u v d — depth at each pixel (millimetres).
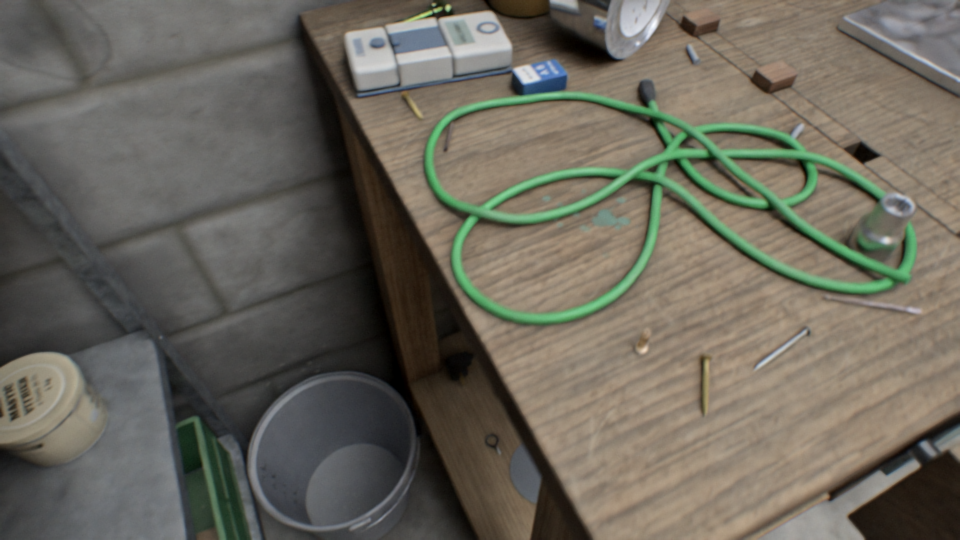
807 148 514
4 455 741
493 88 569
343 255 980
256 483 987
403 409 1069
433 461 1247
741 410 364
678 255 440
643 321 404
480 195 479
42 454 701
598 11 532
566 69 588
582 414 363
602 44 559
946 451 351
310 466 1212
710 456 346
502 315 402
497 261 437
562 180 490
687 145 517
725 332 399
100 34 600
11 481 721
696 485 336
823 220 461
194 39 642
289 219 877
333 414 1177
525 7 635
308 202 870
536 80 545
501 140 521
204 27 638
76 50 603
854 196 478
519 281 426
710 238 450
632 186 485
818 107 550
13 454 742
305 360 1137
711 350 390
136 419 769
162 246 813
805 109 547
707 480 338
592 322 404
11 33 567
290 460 1140
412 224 473
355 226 946
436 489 1211
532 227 458
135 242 792
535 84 547
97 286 773
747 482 337
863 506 429
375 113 546
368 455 1251
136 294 851
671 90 566
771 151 496
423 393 1167
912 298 415
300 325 1058
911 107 549
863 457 346
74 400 695
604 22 534
